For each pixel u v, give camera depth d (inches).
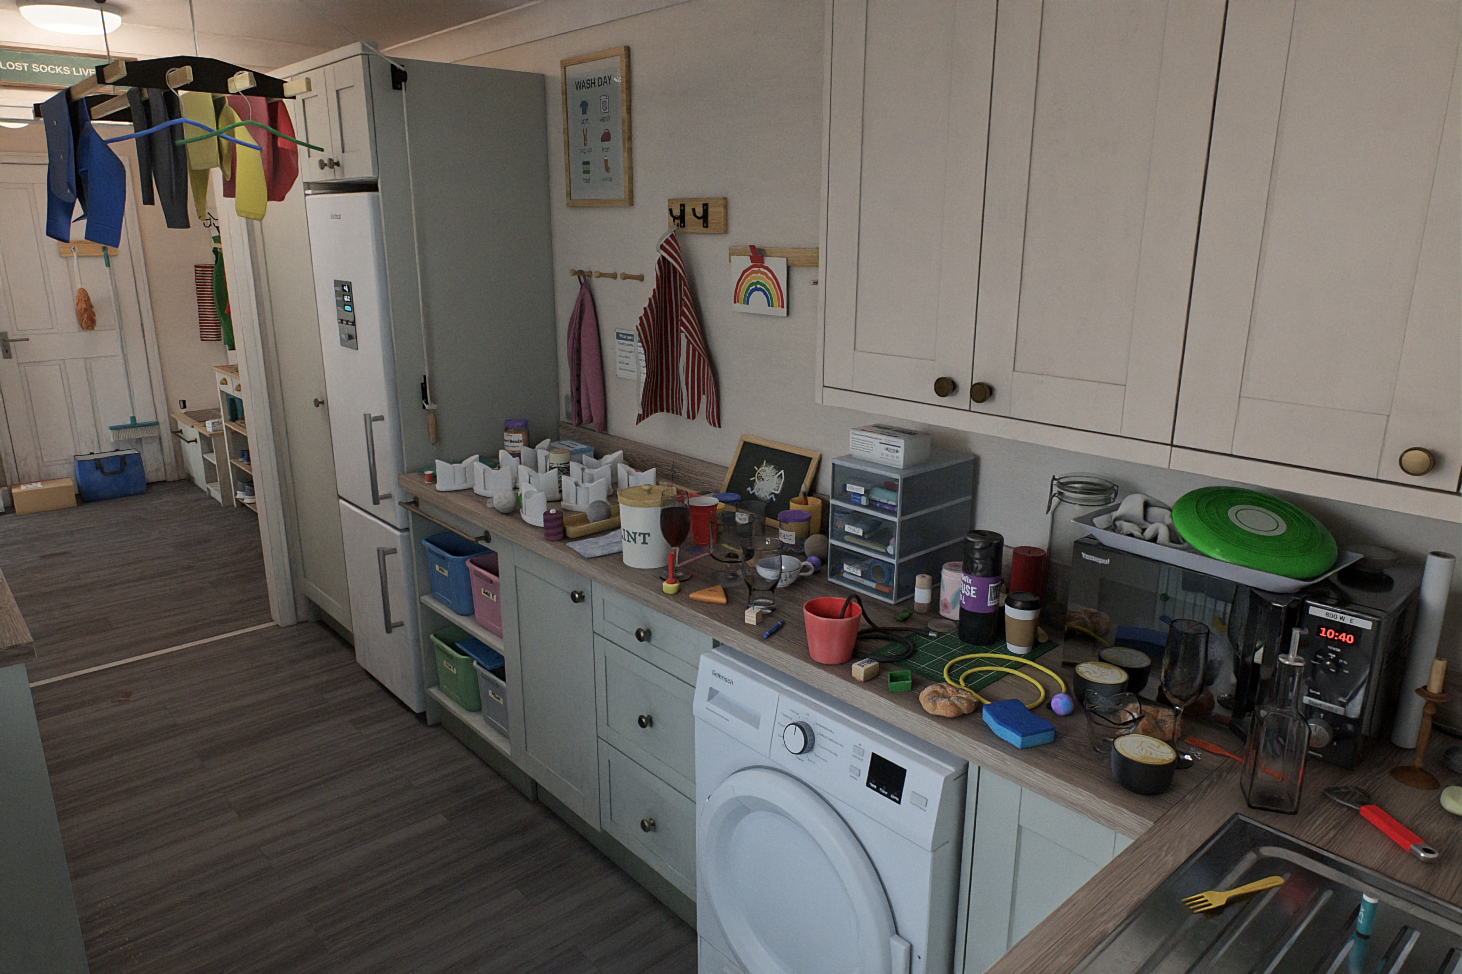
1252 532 58.13
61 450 236.55
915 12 65.69
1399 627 55.42
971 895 62.18
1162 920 43.56
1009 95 61.42
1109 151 57.41
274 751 124.57
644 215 113.05
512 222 124.40
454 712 121.75
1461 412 46.68
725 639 75.65
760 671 73.29
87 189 94.73
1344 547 59.55
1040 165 60.84
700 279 107.55
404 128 112.90
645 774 89.69
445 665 123.21
